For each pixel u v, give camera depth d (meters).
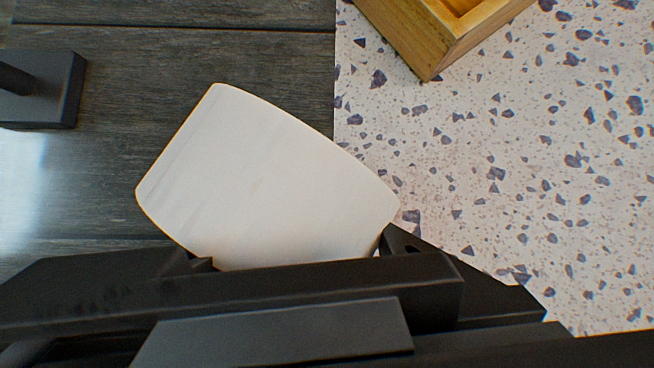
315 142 0.069
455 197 0.172
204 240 0.063
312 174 0.069
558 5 0.198
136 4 0.194
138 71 0.185
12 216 0.167
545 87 0.187
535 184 0.175
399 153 0.177
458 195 0.172
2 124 0.169
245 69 0.187
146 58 0.187
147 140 0.177
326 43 0.191
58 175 0.172
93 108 0.180
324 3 0.197
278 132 0.068
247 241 0.064
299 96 0.184
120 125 0.178
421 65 0.171
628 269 0.166
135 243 0.165
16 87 0.161
